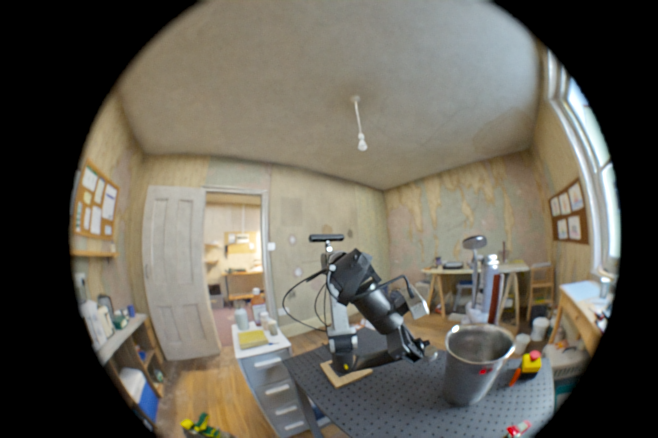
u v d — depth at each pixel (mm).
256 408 637
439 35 359
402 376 392
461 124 1280
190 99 609
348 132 1615
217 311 2511
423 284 2657
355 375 418
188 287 1165
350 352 451
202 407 404
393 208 3549
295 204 2282
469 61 479
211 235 3090
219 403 540
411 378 372
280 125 1355
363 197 3253
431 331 1738
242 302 3012
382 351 277
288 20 311
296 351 1585
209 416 354
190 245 1252
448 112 1148
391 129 1558
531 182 1310
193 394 482
